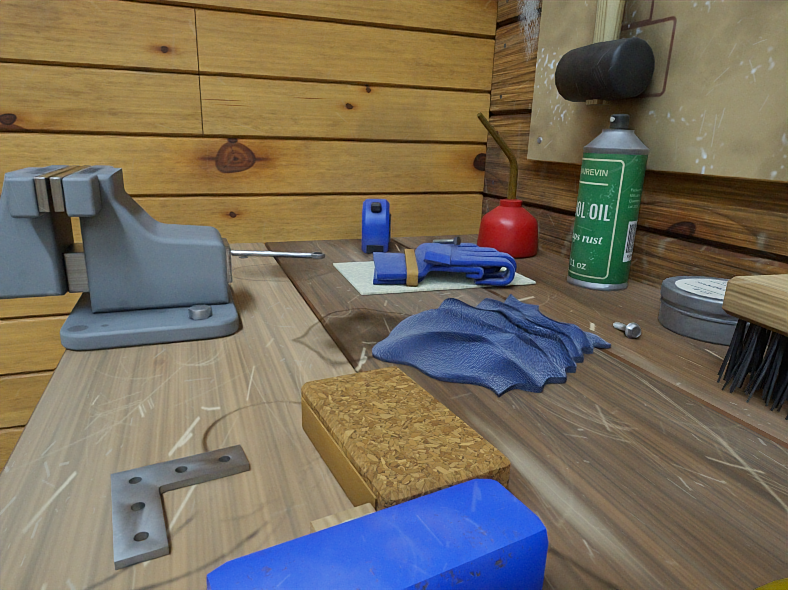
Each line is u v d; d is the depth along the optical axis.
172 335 0.414
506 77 0.880
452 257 0.589
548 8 0.742
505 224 0.742
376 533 0.171
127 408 0.318
